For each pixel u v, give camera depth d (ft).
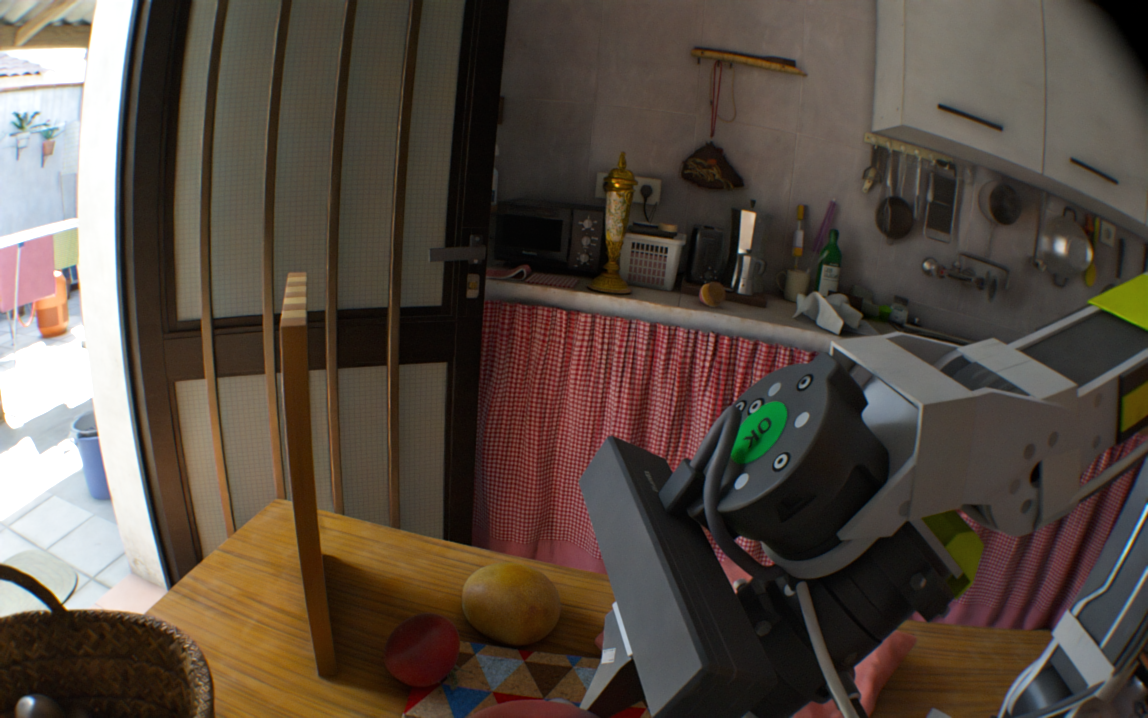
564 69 6.199
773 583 0.811
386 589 2.129
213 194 3.917
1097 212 4.837
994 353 0.716
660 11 5.703
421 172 4.451
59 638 1.208
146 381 4.154
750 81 5.781
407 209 4.529
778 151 5.997
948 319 6.111
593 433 5.806
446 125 4.368
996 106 4.178
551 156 6.606
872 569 0.705
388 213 4.487
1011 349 0.710
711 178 6.034
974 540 0.696
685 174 6.110
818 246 6.258
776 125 5.895
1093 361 0.626
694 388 5.445
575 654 1.921
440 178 4.523
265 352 4.365
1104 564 0.909
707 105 6.001
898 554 0.676
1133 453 0.570
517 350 5.693
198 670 1.163
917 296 6.133
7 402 8.807
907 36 4.208
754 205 5.912
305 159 4.086
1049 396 0.580
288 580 2.097
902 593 0.668
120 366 4.521
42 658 1.184
